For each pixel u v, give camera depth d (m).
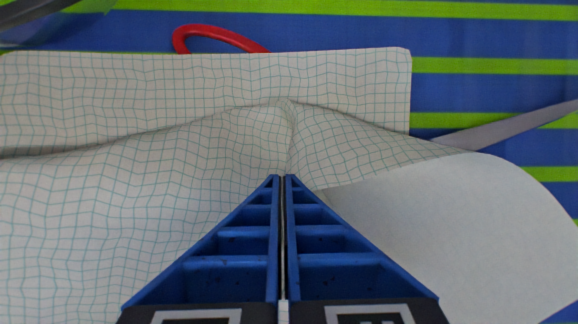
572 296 0.170
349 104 0.177
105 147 0.136
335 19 0.187
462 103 0.194
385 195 0.176
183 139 0.148
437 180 0.171
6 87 0.165
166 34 0.181
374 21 0.189
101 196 0.130
